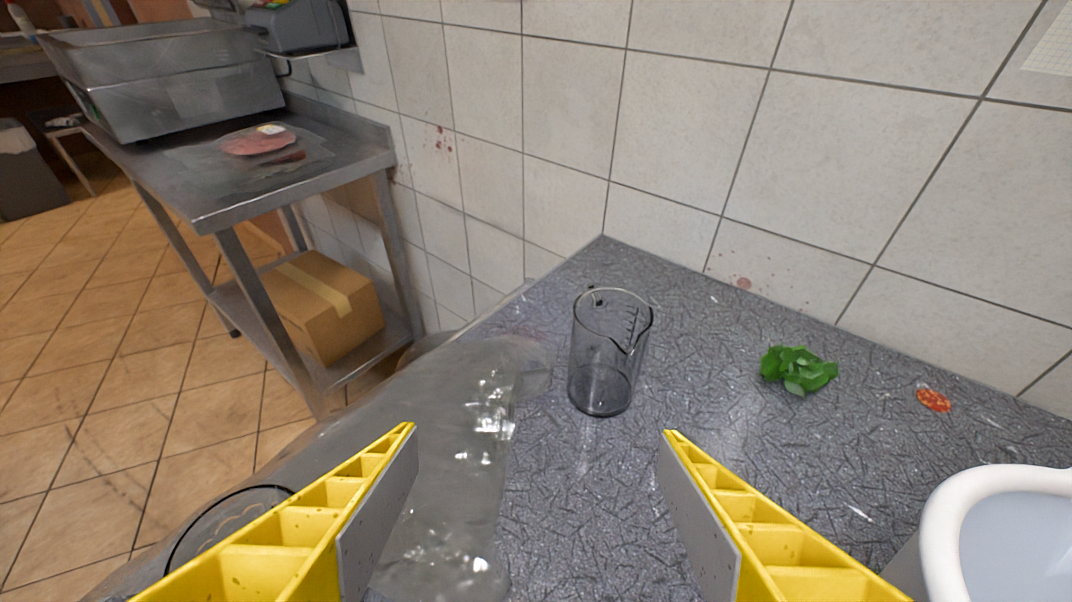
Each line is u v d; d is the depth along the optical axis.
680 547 0.386
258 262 2.315
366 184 1.335
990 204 0.453
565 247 0.902
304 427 1.530
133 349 1.827
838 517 0.406
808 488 0.427
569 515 0.408
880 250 0.538
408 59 0.924
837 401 0.507
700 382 0.530
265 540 0.093
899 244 0.522
